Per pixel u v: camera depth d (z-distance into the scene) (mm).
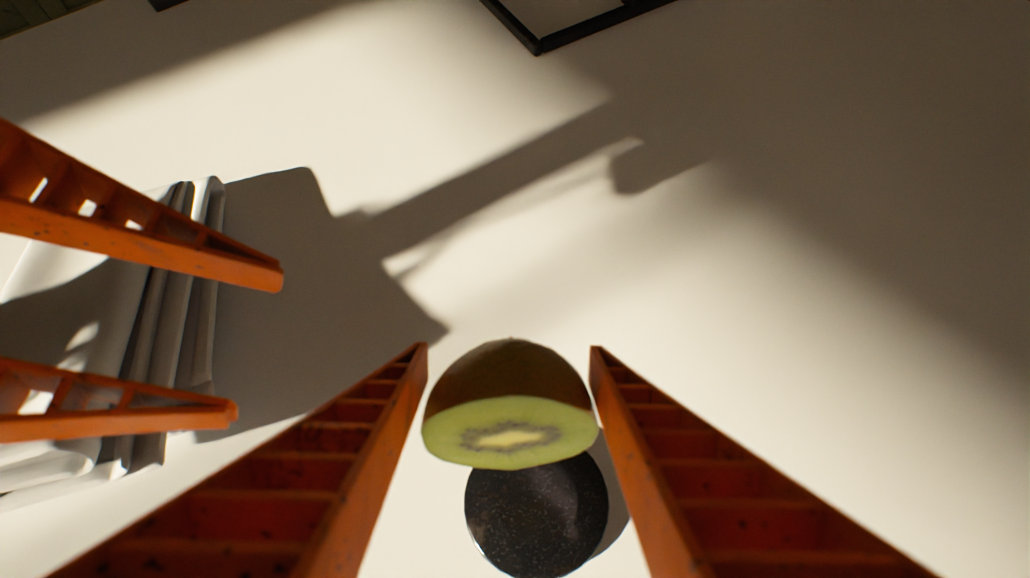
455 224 409
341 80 507
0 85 527
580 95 480
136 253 166
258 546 82
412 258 394
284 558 81
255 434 330
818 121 449
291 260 398
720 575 81
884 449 308
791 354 341
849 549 90
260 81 512
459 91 490
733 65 492
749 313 358
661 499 97
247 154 460
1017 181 406
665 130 452
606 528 293
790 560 81
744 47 505
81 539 302
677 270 378
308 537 96
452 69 508
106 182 163
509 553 280
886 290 362
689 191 416
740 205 406
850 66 484
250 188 439
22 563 297
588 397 173
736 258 381
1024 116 441
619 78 490
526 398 159
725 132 447
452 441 180
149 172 454
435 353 353
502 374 165
